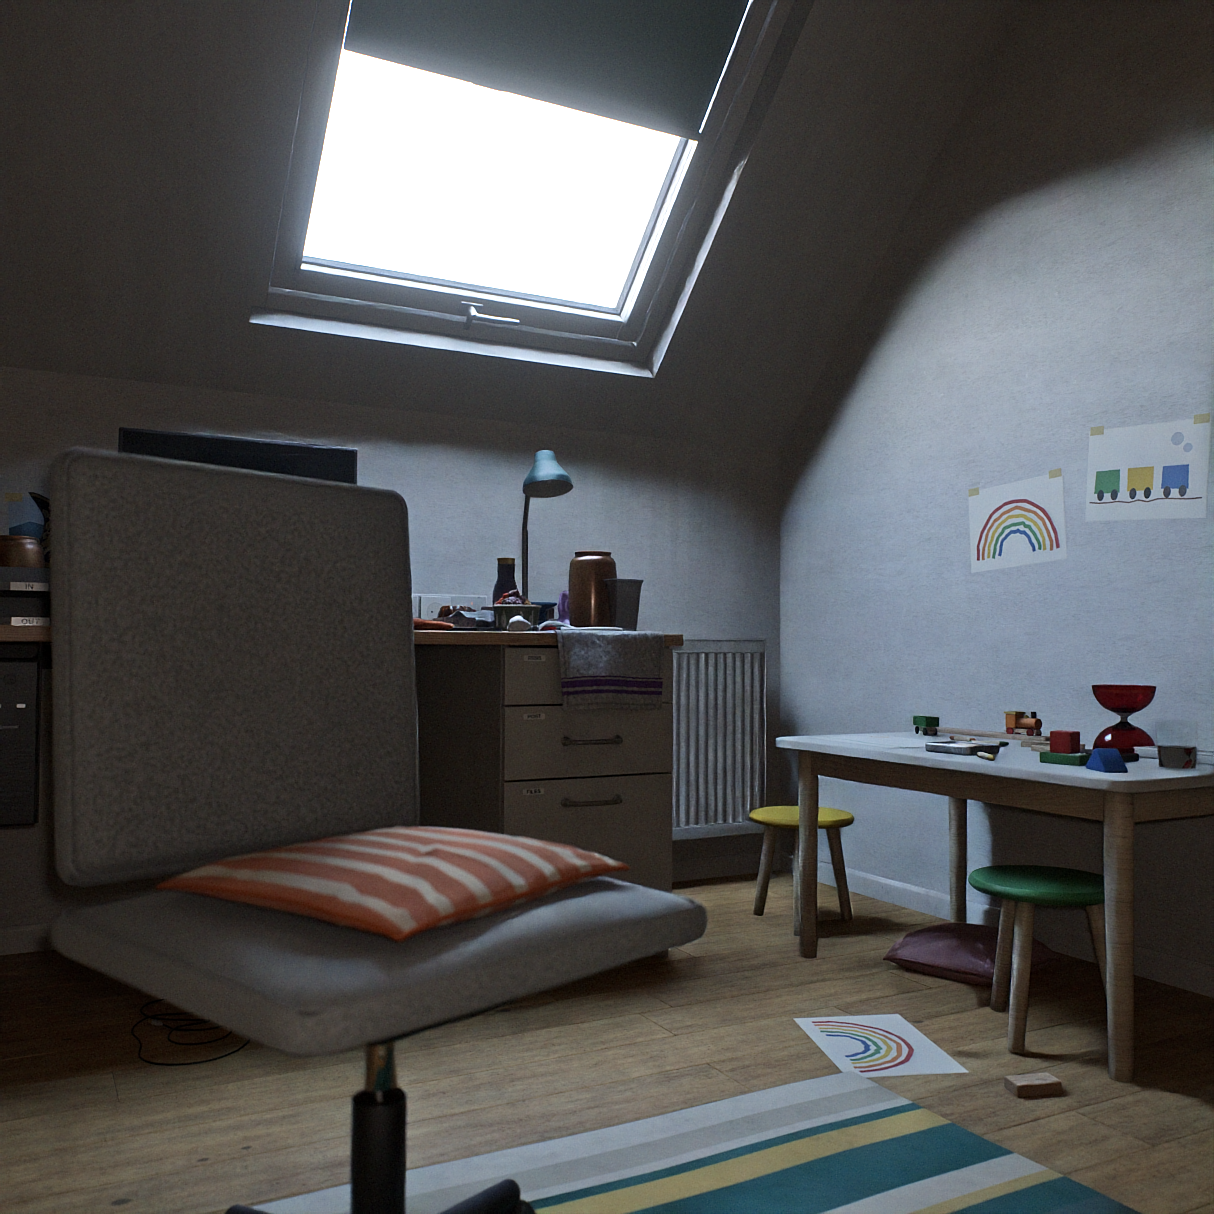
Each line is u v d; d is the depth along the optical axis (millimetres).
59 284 2487
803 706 3484
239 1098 1737
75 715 1070
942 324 2992
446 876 954
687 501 3445
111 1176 1478
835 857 2888
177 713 1136
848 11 2655
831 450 3389
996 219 2833
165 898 1039
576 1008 2180
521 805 2364
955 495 2938
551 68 2592
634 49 2626
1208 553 2311
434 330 2970
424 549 3041
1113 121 2534
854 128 2880
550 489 3078
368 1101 1051
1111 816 1839
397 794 1336
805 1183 1457
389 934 855
